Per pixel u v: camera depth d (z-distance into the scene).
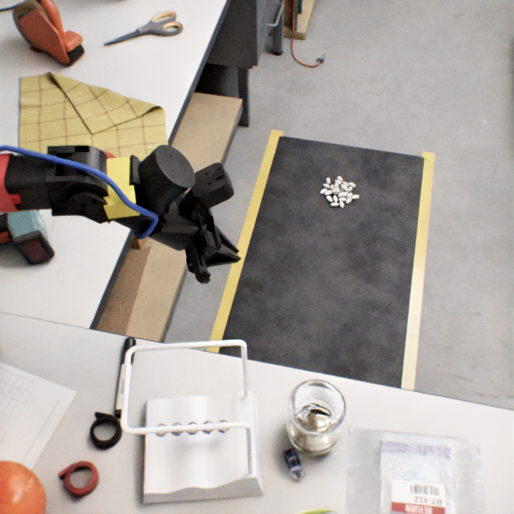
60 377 1.151
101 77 1.612
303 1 3.267
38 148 1.472
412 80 2.980
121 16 1.755
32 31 1.618
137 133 1.498
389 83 2.969
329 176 2.639
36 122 1.521
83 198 0.815
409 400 1.122
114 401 1.124
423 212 2.534
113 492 1.036
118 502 1.027
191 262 0.922
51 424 1.100
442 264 2.394
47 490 1.039
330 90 2.945
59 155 0.832
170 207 0.897
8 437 1.088
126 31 1.717
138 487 1.040
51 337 1.197
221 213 2.539
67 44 1.590
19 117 1.530
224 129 2.531
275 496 1.031
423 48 3.111
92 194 0.817
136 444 1.081
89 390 1.136
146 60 1.649
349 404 1.118
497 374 2.142
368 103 2.894
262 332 2.231
